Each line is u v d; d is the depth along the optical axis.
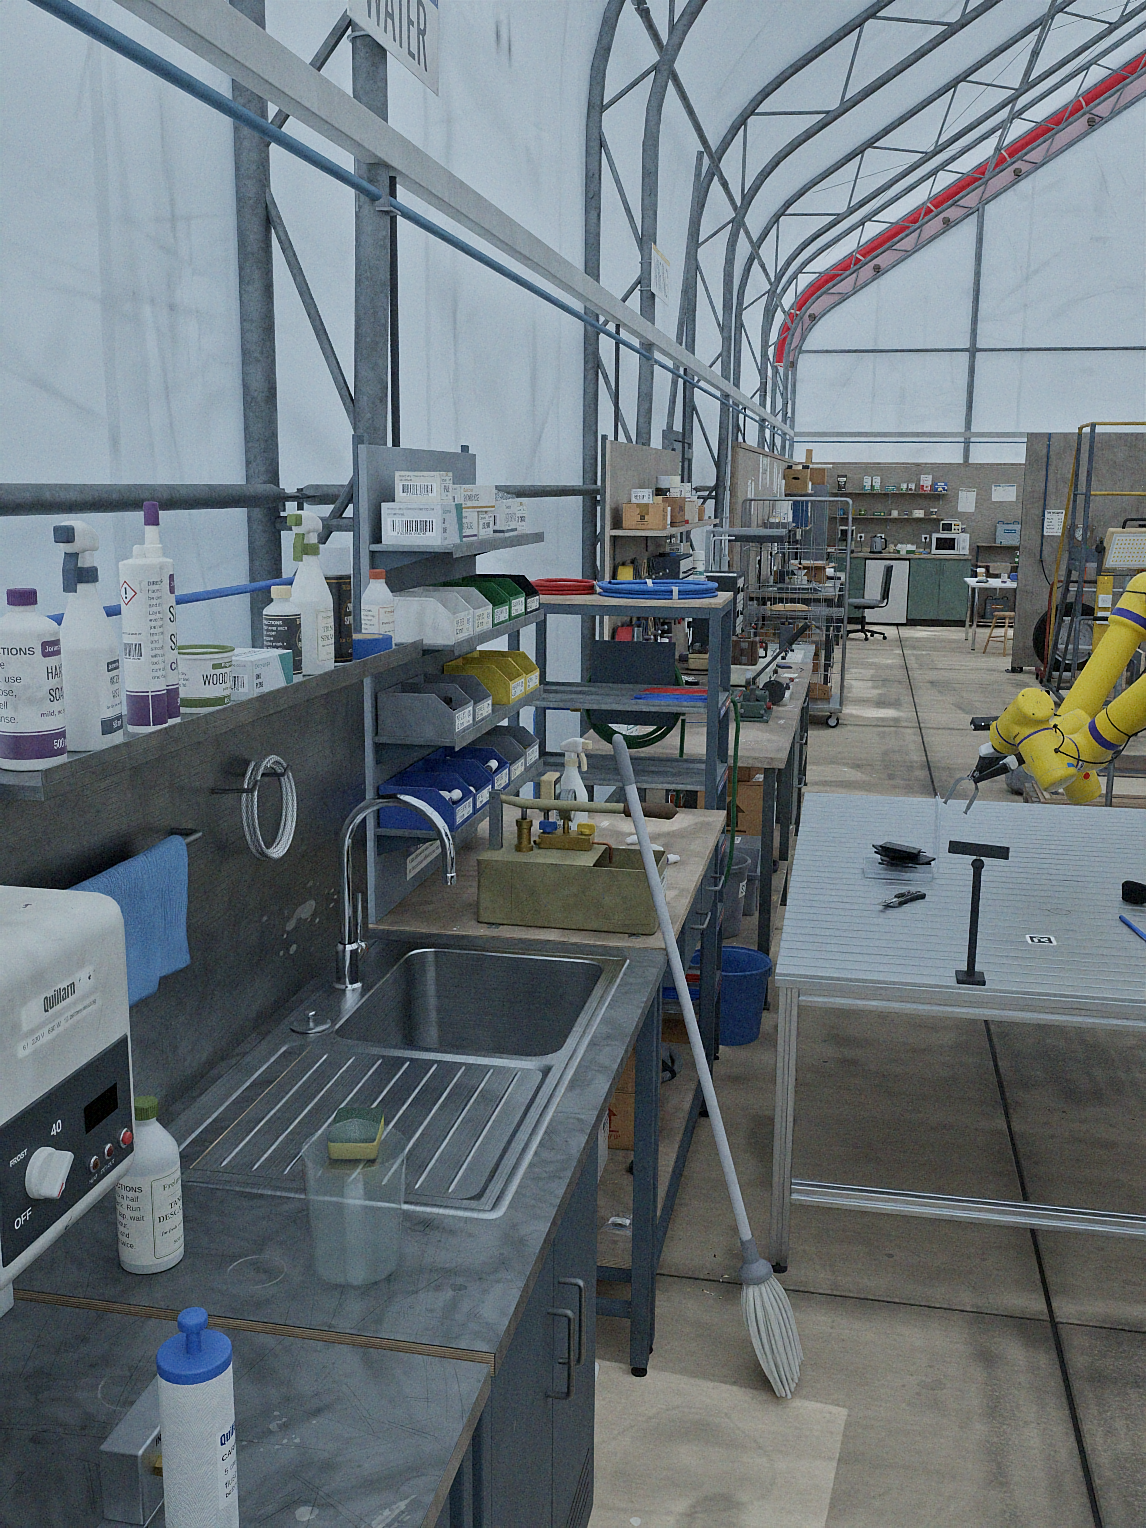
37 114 2.229
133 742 1.635
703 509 6.788
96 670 1.629
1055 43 13.995
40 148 2.242
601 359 6.521
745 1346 2.977
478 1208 1.752
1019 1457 2.644
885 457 18.914
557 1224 1.765
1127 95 17.519
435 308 4.306
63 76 2.294
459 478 3.326
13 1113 1.147
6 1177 1.136
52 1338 1.484
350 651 2.428
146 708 1.762
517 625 3.232
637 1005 2.446
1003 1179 3.705
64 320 2.338
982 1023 4.781
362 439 2.726
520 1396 1.680
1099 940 3.345
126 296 2.519
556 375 5.995
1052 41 13.817
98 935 1.266
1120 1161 3.810
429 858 3.230
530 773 3.434
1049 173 17.869
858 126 12.350
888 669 13.993
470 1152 1.906
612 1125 3.394
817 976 3.097
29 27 2.198
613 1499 2.525
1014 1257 3.330
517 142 5.175
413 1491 1.263
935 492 18.297
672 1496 2.534
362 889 2.795
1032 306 18.199
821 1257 3.323
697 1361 2.925
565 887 2.838
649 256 6.363
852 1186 3.208
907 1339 3.006
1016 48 13.165
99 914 1.276
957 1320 3.077
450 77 4.357
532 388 5.585
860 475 18.640
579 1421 2.099
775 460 14.349
